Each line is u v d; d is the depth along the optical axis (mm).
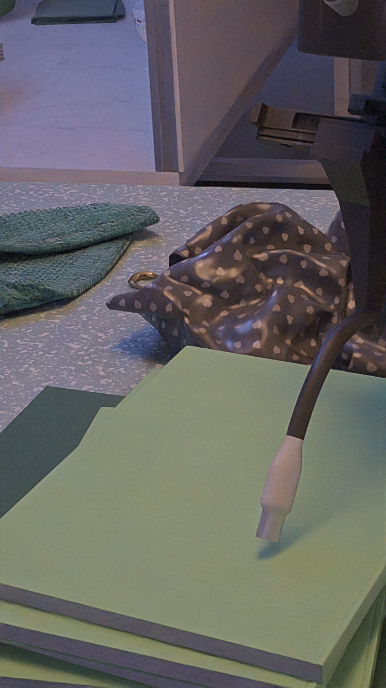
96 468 688
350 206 659
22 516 653
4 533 642
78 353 911
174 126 1740
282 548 620
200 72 1817
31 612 603
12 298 954
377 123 672
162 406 740
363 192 652
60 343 925
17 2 2647
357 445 694
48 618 599
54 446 802
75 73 2192
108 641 583
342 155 648
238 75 2030
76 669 597
